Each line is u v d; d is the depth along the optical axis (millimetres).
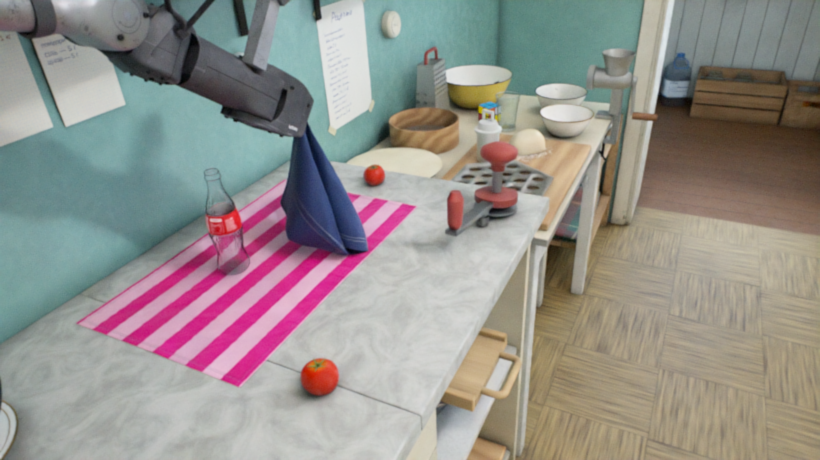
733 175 2988
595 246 2470
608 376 1819
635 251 2422
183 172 1035
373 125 1627
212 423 654
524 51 2437
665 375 1810
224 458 612
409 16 1696
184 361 745
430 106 1716
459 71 1955
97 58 842
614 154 2422
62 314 846
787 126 3521
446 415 1125
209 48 666
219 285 889
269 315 818
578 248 2086
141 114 932
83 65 825
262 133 1207
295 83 780
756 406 1688
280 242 991
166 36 617
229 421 656
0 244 773
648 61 2228
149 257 971
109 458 620
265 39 711
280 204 1017
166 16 608
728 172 3021
